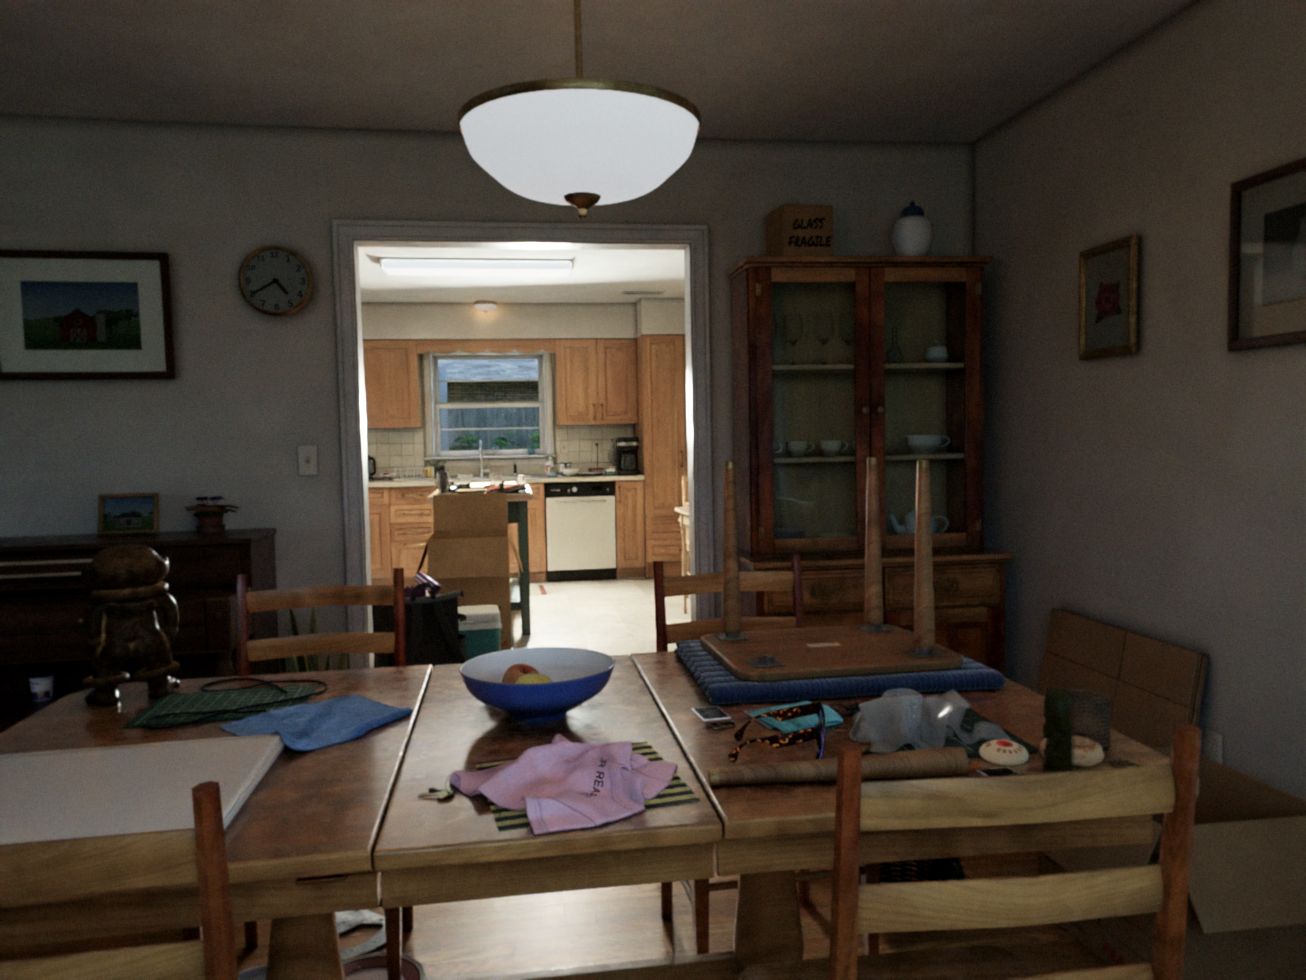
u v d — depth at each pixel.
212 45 2.857
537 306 8.365
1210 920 2.012
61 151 3.492
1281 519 2.467
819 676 1.865
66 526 3.554
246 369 3.615
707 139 3.817
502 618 5.537
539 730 1.696
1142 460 2.980
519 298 8.080
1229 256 2.577
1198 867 2.062
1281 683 2.485
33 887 0.919
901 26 2.806
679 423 8.319
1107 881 1.076
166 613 1.998
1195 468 2.758
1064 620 3.351
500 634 5.128
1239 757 2.635
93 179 3.511
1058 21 2.811
